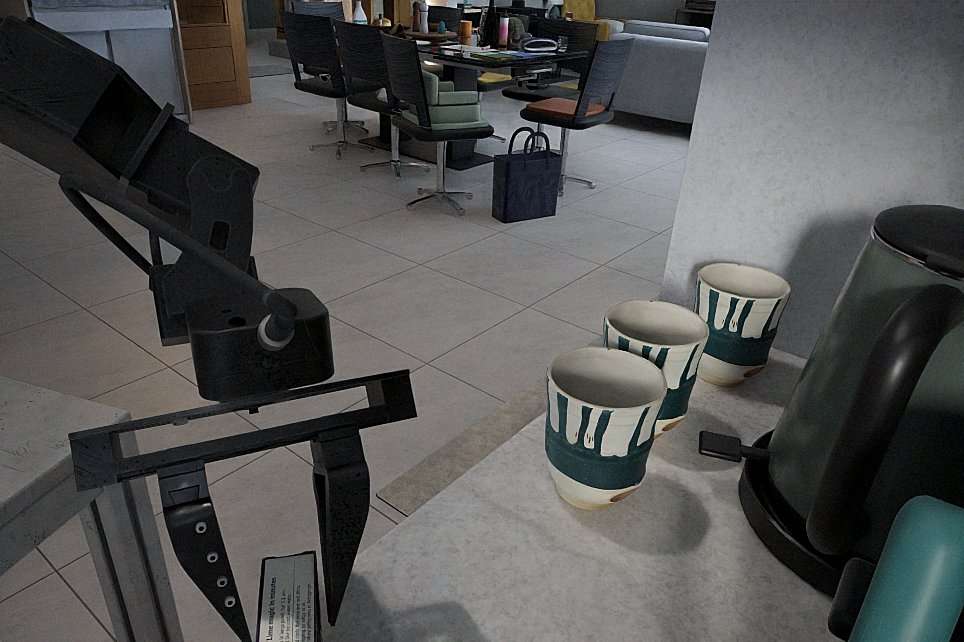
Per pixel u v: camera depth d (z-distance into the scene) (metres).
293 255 3.130
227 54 5.690
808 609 0.420
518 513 0.480
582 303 2.844
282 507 1.727
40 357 2.276
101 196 0.213
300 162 4.473
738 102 0.650
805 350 0.691
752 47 0.626
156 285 0.311
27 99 0.275
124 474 0.294
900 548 0.196
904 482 0.392
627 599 0.420
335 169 4.373
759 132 0.647
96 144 0.310
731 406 0.611
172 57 5.011
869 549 0.414
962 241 0.366
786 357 0.694
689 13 8.665
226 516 1.690
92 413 0.552
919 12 0.541
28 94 0.276
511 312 2.739
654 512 0.488
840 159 0.612
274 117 5.590
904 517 0.200
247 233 0.318
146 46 4.844
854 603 0.224
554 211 3.787
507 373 2.336
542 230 3.584
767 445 0.533
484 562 0.440
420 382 2.260
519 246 3.369
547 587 0.425
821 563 0.425
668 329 0.568
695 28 5.441
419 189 3.981
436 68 5.290
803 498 0.441
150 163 0.311
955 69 0.539
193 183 0.312
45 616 1.418
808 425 0.439
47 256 2.984
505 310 2.752
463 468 1.885
